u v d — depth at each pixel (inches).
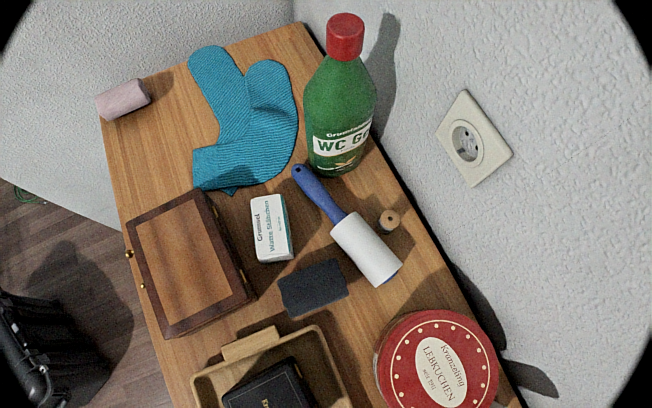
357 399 15.72
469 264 16.59
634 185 6.66
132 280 50.43
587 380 10.46
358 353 16.50
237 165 19.77
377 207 19.23
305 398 13.43
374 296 17.49
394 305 17.32
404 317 15.55
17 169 27.16
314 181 18.23
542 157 9.30
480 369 13.82
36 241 52.41
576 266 9.52
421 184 18.15
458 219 15.83
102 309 48.74
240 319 17.06
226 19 24.76
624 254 7.58
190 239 15.57
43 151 27.22
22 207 54.63
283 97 21.69
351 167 19.25
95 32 20.37
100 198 38.38
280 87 22.00
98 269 50.94
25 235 52.76
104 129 21.13
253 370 16.01
